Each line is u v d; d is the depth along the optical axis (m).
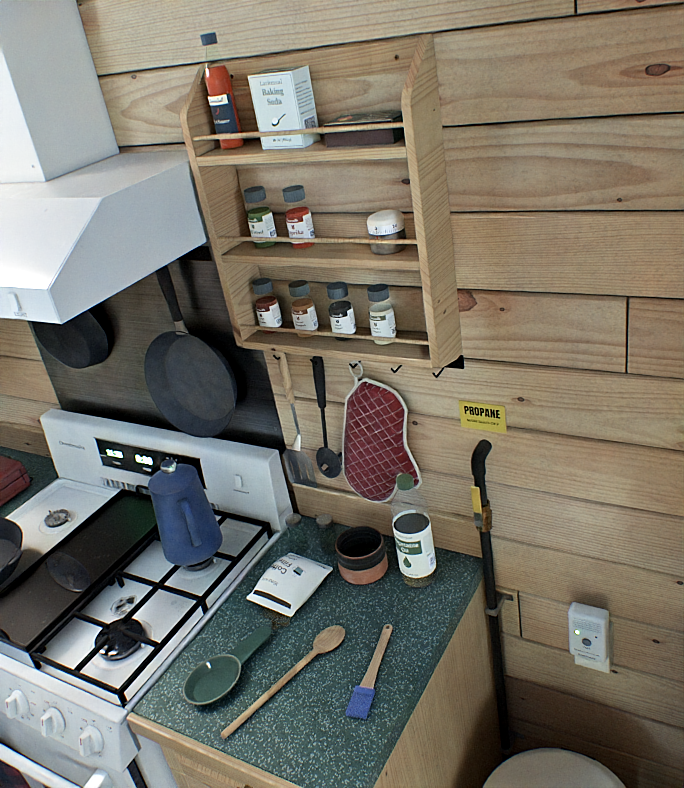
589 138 1.119
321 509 1.790
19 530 1.838
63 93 1.448
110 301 1.825
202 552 1.688
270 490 1.749
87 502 2.066
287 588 1.552
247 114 1.386
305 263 1.351
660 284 1.171
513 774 1.527
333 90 1.281
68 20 1.439
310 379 1.630
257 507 1.796
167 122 1.485
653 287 1.179
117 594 1.723
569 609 1.503
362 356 1.390
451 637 1.492
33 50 1.382
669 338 1.205
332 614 1.542
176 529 1.654
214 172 1.404
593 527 1.454
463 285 1.337
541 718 1.795
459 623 1.523
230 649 1.507
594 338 1.266
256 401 1.745
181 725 1.370
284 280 1.542
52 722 1.473
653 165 1.094
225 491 1.831
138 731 1.408
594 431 1.352
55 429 2.080
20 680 1.536
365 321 1.482
